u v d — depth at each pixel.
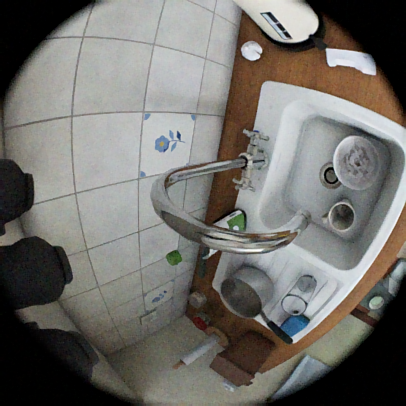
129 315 0.634
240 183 0.484
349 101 0.296
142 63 0.314
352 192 0.460
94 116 0.304
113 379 0.360
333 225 0.449
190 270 0.800
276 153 0.474
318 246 0.466
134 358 0.693
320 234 0.513
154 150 0.436
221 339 0.793
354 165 0.434
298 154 0.568
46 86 0.209
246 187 0.481
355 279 0.348
